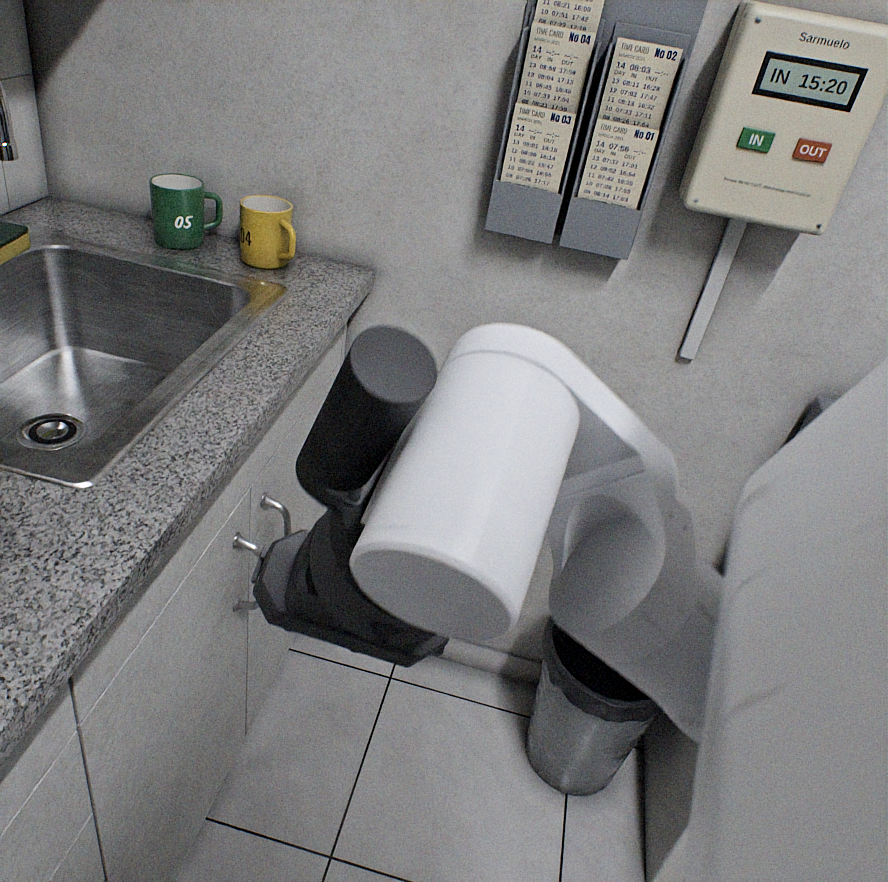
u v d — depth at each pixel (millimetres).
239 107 1198
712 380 1261
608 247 1131
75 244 1183
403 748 1549
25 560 644
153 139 1257
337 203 1245
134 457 778
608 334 1259
